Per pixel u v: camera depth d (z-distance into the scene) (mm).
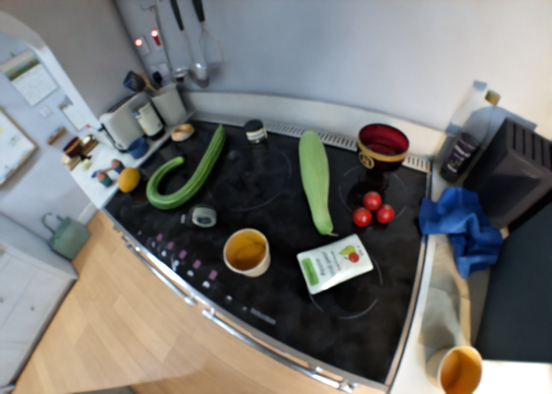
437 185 479
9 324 688
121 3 483
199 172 540
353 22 366
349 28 382
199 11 406
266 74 586
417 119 483
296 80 563
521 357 144
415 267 371
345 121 584
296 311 351
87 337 1010
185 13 479
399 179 508
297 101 602
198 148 678
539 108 267
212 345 1041
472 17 235
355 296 356
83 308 1155
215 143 606
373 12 329
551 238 183
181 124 809
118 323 1103
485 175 335
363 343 303
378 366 275
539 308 157
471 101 365
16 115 813
